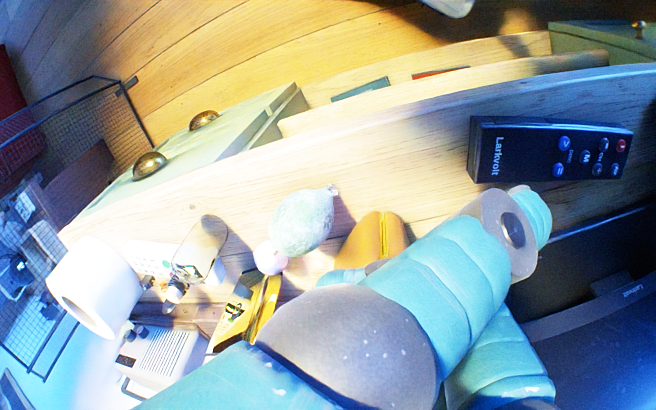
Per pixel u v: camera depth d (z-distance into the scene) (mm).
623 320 170
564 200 218
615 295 197
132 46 689
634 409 93
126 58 714
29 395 566
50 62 731
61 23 637
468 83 364
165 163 470
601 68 156
